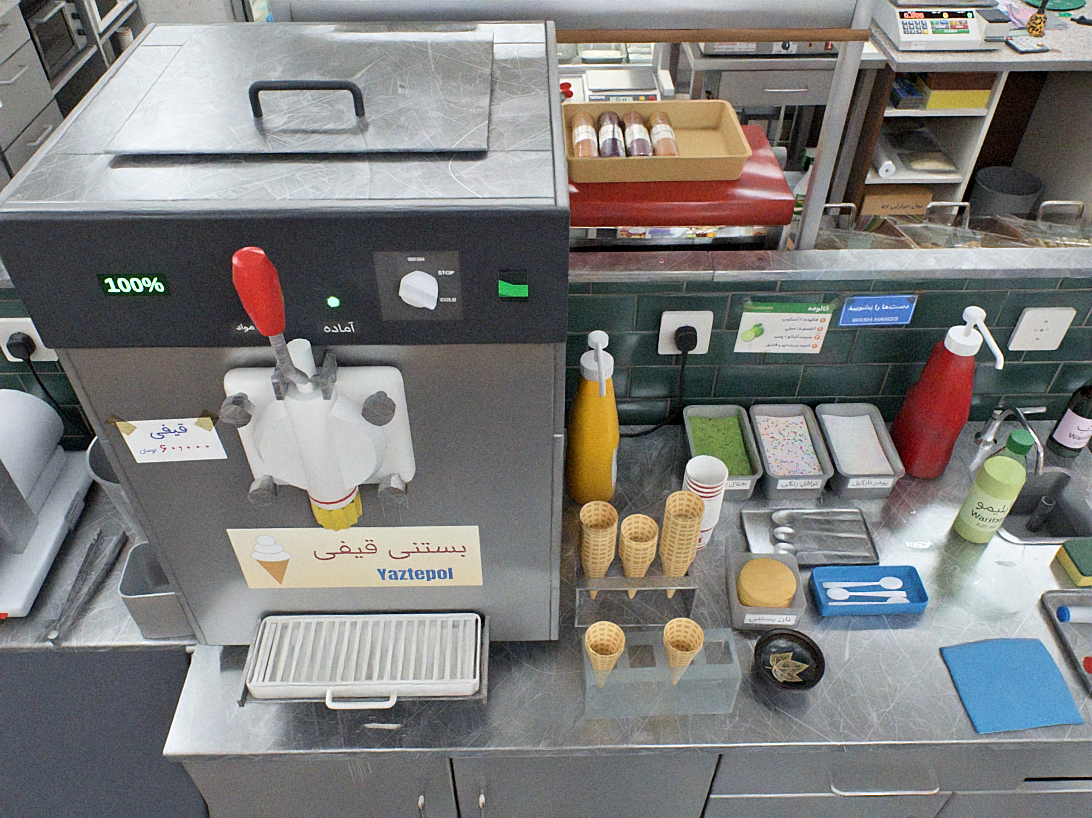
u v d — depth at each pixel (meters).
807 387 1.546
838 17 1.173
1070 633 1.252
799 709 1.171
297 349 0.796
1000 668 1.210
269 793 1.243
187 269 0.767
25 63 3.410
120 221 0.733
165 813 1.370
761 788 1.257
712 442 1.479
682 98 3.764
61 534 1.406
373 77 0.917
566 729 1.151
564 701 1.180
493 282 0.781
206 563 1.077
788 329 1.453
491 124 0.855
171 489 0.982
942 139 3.230
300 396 0.822
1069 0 3.167
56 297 0.785
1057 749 1.230
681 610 1.281
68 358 0.850
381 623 1.142
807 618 1.276
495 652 1.235
